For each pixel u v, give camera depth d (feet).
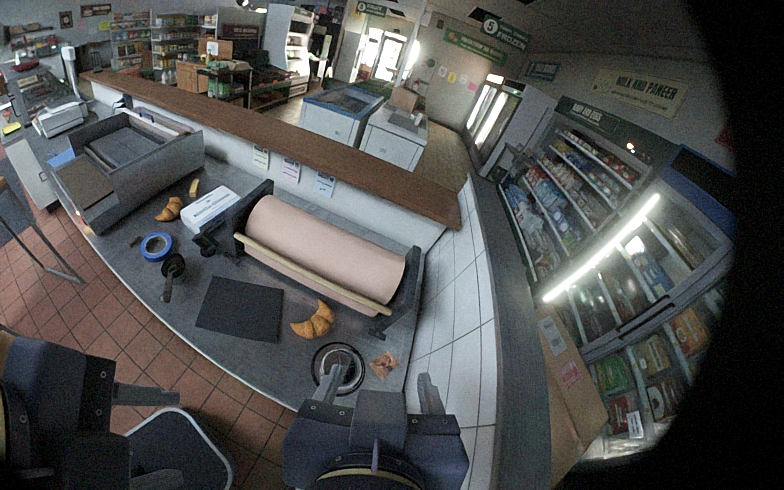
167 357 3.363
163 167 2.675
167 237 2.250
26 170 3.541
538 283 4.782
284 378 1.575
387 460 0.238
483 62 16.123
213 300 1.927
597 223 4.124
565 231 5.312
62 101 3.566
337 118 7.726
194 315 1.792
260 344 1.757
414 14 19.908
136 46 15.440
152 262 2.051
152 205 2.622
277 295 2.135
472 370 1.059
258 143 2.763
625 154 3.158
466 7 11.158
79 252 4.215
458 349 1.320
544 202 6.663
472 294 1.527
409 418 0.362
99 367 0.241
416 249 2.149
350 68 24.293
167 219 2.463
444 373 1.299
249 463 2.345
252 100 11.749
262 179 3.545
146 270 1.963
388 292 1.890
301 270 1.986
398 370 1.768
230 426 2.769
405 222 2.894
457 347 1.345
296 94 16.678
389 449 0.272
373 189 2.455
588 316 3.098
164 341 3.574
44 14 9.289
